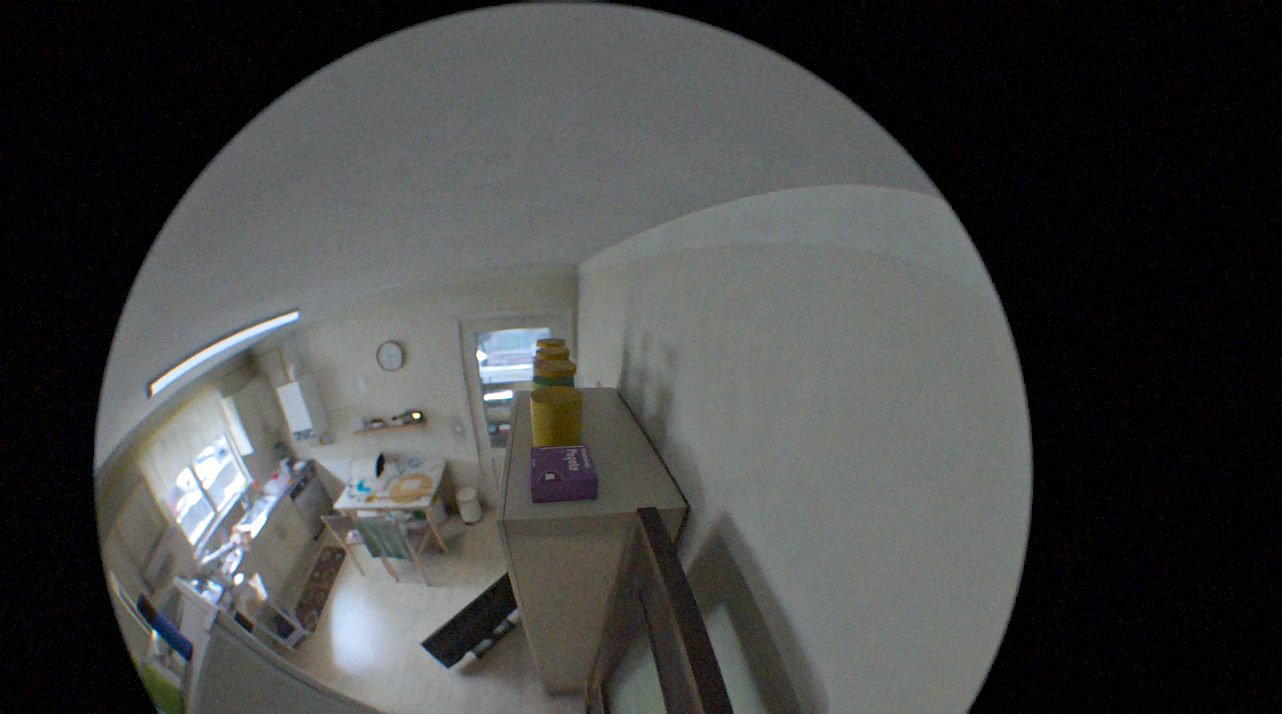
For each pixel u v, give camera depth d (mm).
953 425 70
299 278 497
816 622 244
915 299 77
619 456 809
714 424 520
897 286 93
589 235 807
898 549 139
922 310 74
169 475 748
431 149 158
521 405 1109
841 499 229
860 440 197
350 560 2689
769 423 359
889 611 134
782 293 271
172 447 794
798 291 241
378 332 2133
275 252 234
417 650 1984
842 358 204
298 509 2500
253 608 1270
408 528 2551
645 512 518
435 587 2534
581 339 2216
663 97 77
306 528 2619
